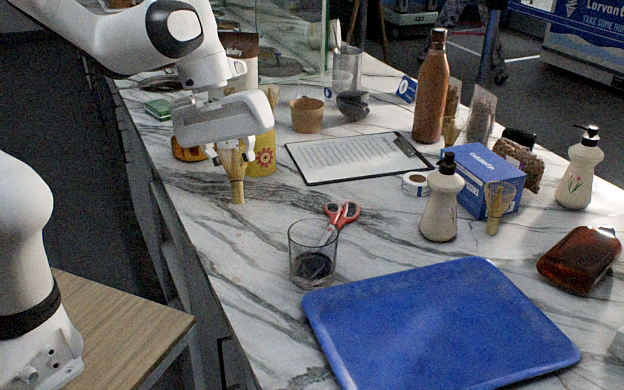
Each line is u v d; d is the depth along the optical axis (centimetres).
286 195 118.7
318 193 119.7
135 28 81.0
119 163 281.3
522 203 117.4
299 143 140.3
